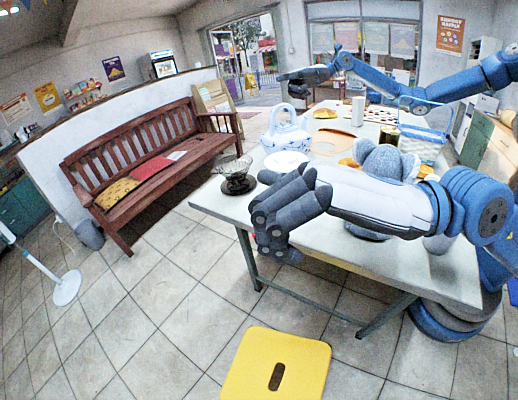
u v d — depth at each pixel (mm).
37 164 1062
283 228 166
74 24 1426
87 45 2236
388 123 851
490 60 253
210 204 557
